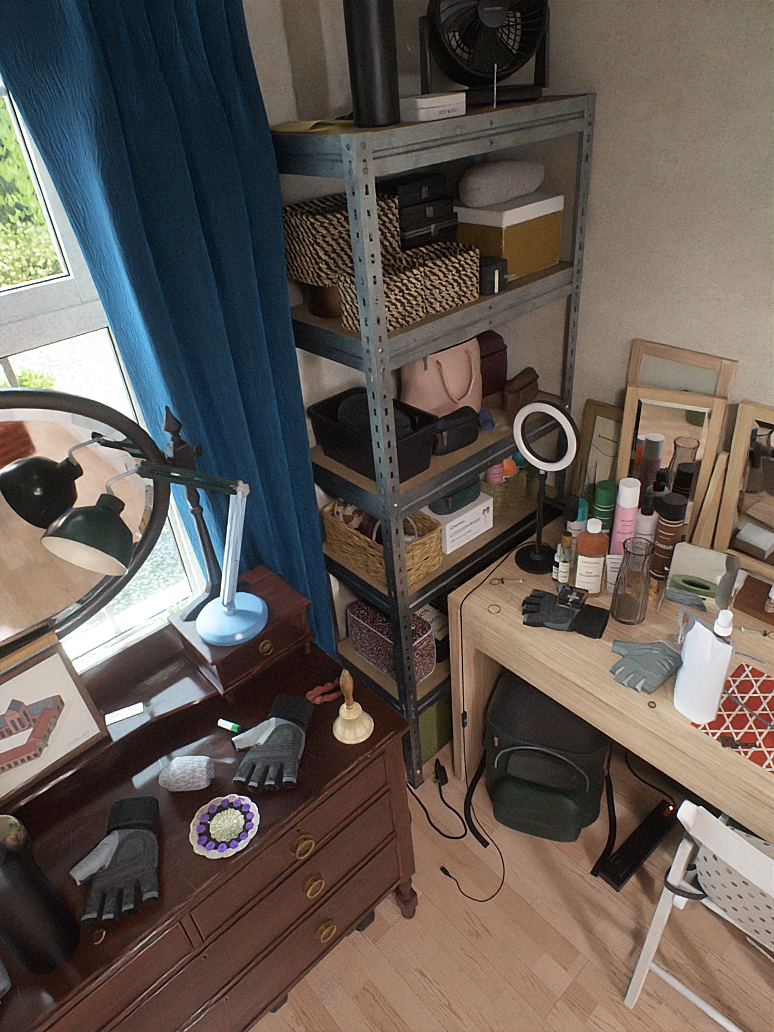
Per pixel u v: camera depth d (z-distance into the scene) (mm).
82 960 1036
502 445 1719
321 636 1918
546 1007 1596
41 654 1204
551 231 1607
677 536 1601
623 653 1480
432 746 2161
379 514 1554
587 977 1640
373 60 1139
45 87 1077
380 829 1466
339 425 1560
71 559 1137
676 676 1431
